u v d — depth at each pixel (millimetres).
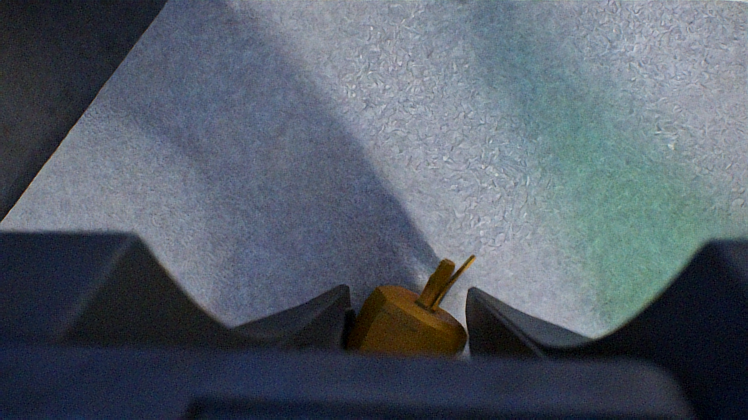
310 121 164
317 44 166
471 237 158
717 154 153
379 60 164
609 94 157
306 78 165
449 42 162
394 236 159
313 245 161
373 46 164
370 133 162
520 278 156
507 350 94
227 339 59
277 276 162
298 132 164
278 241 162
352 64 164
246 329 85
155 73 170
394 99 162
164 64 169
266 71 166
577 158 157
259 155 165
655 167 155
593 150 156
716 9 156
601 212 155
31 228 169
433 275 138
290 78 166
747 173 152
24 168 174
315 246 161
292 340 84
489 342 111
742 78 154
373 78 163
